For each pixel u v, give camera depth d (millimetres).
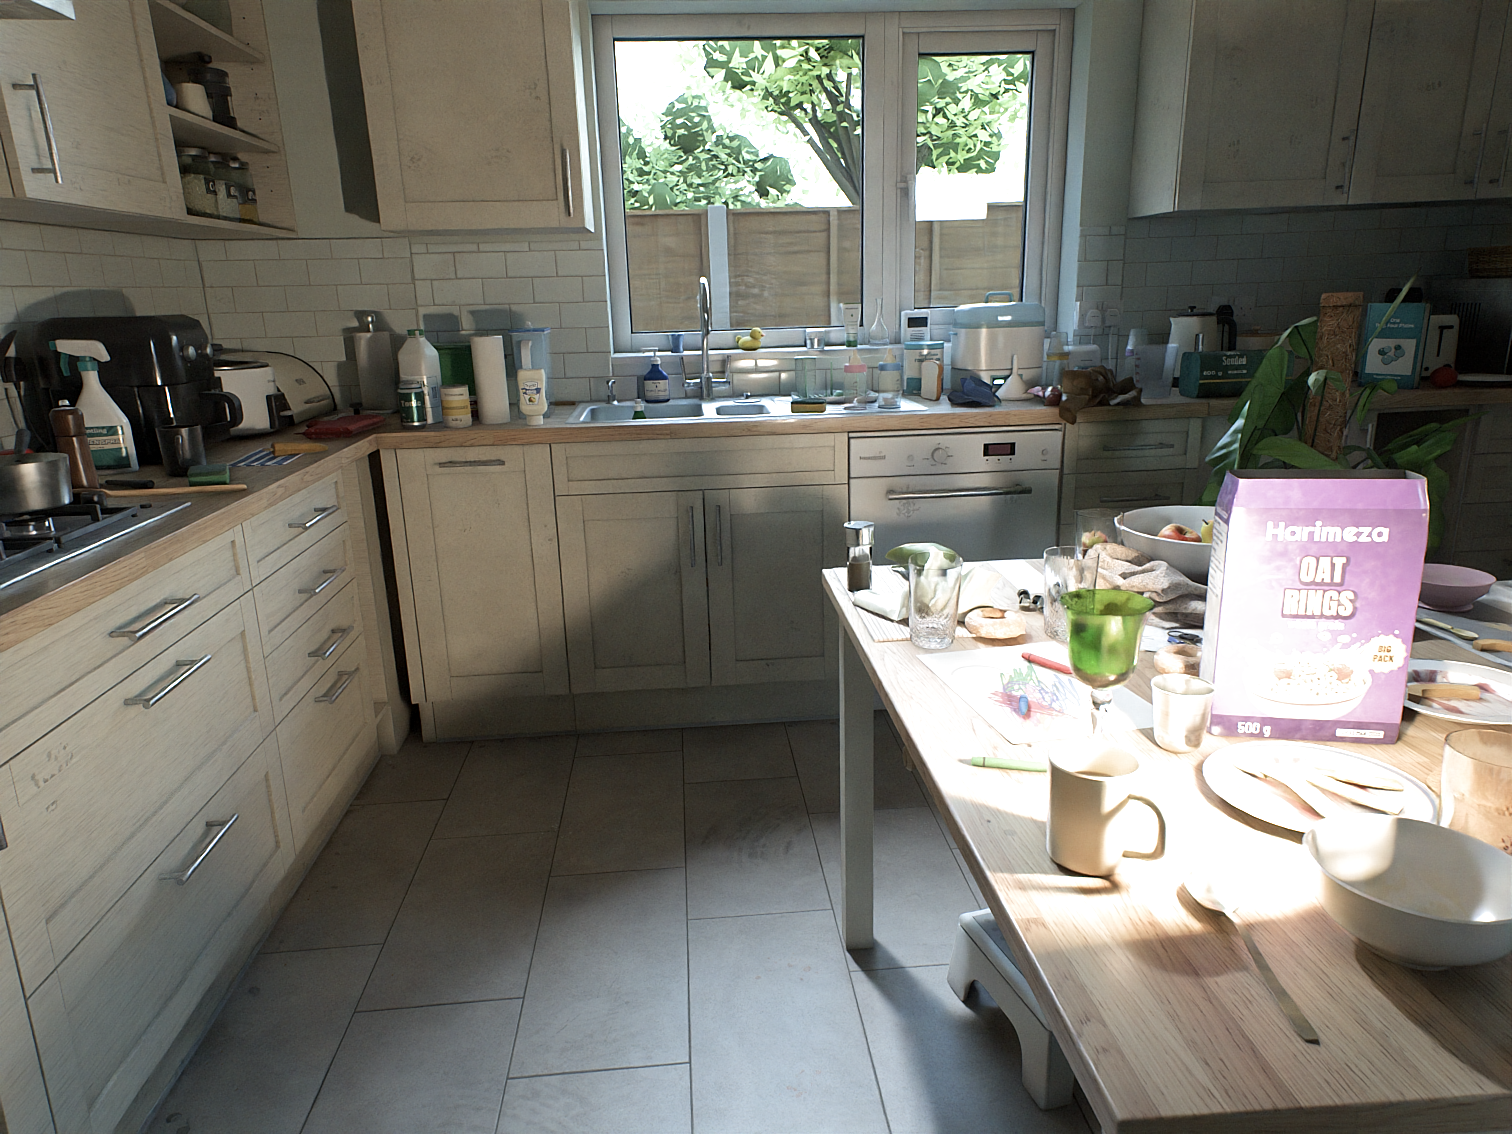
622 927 2107
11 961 1252
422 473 2727
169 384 2423
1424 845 846
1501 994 751
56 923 1339
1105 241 3296
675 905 2175
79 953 1385
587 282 3200
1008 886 891
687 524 2821
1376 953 794
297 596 2211
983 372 3121
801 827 2471
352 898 2240
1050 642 1476
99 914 1432
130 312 2695
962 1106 1635
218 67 2955
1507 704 1223
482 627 2860
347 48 2987
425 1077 1728
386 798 2675
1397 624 1101
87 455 1822
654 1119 1626
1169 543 1645
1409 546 1078
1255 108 2921
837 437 2791
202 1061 1785
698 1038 1794
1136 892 878
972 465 2847
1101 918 844
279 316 3152
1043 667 1385
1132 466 2881
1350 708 1133
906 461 2828
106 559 1443
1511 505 3023
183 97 2652
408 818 2571
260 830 1975
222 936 1788
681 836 2446
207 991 1865
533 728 3012
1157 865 917
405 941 2086
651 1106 1651
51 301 2364
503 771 2804
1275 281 3370
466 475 2746
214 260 3097
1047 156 3378
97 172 1985
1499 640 1473
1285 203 2989
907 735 1207
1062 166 3374
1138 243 3302
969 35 3263
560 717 3010
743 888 2229
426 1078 1726
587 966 1990
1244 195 2974
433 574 2801
